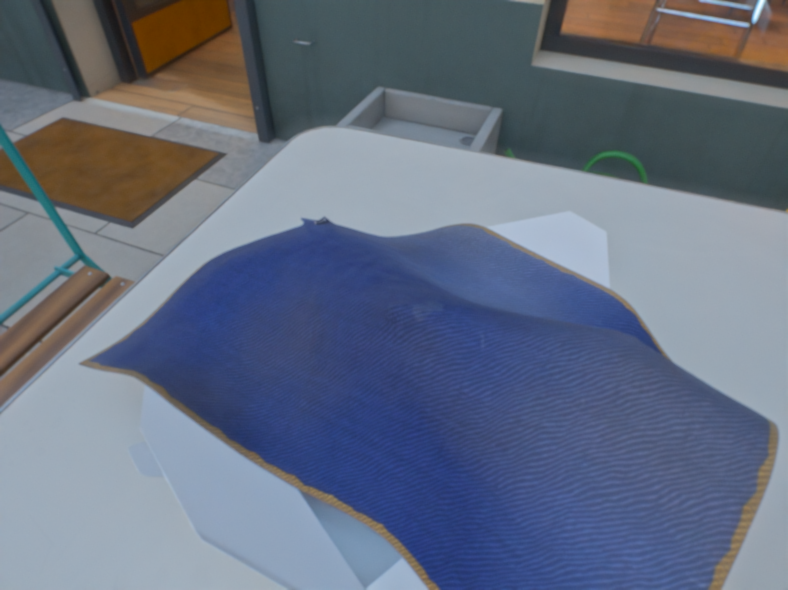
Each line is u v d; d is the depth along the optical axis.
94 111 2.254
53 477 0.265
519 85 1.566
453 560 0.190
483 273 0.306
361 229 0.427
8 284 1.428
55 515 0.250
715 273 0.394
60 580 0.229
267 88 1.936
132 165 1.897
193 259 0.395
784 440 0.288
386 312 0.211
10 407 0.295
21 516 0.250
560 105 1.558
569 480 0.176
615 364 0.179
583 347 0.186
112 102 2.326
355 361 0.225
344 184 0.478
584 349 0.185
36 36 2.227
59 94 2.387
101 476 0.266
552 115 1.588
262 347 0.264
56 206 1.708
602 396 0.176
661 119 1.471
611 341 0.187
